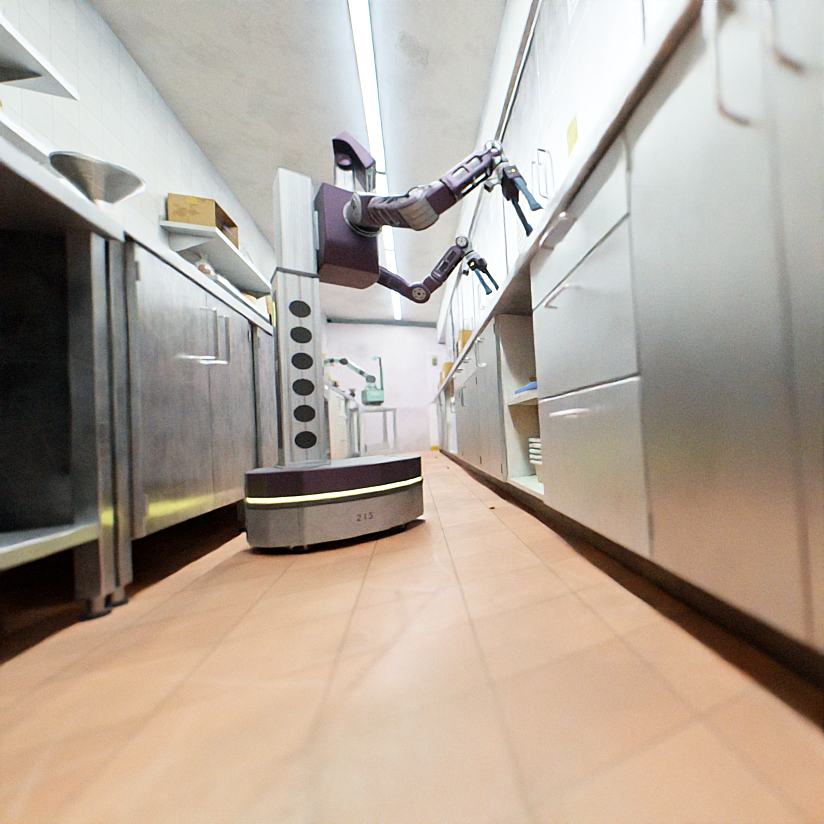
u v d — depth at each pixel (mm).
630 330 688
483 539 1228
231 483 1383
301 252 1334
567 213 925
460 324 4627
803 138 378
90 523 823
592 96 1224
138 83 2181
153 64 2184
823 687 474
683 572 582
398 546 1212
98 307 853
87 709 533
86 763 440
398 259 4816
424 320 7503
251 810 370
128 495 914
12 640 751
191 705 527
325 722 479
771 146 412
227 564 1143
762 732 421
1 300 848
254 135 2733
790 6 384
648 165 615
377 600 824
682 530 579
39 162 1305
